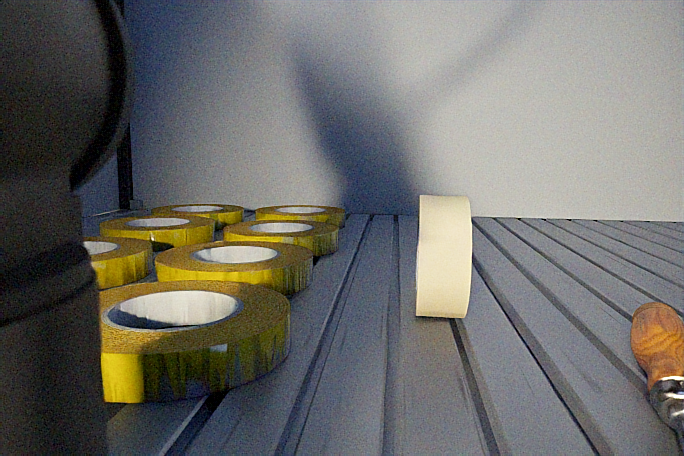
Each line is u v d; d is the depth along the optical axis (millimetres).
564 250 655
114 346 261
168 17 973
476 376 306
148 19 977
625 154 923
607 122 918
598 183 936
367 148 970
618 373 296
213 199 1017
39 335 69
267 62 966
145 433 229
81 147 100
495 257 608
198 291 360
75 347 77
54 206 95
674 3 879
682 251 662
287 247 521
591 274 531
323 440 225
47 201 92
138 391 254
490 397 267
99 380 87
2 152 72
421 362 308
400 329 366
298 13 947
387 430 256
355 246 666
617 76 905
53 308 72
